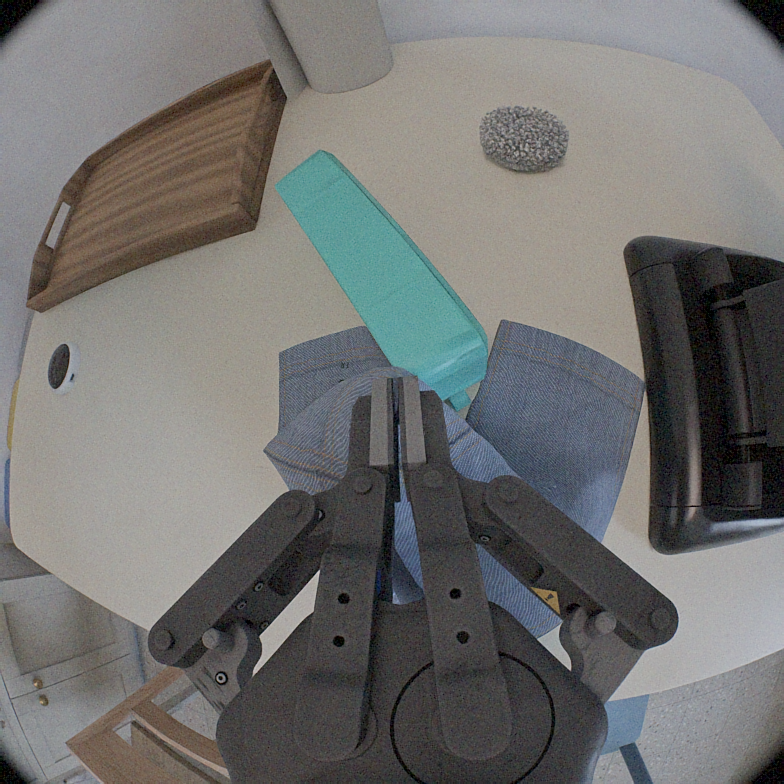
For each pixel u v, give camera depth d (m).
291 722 0.051
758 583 0.154
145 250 0.293
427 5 0.272
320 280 0.267
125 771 0.219
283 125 0.321
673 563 0.179
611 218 0.229
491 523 0.084
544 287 0.231
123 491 0.275
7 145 0.319
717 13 0.136
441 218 0.257
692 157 0.222
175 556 0.252
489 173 0.257
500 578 0.151
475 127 0.270
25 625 0.564
